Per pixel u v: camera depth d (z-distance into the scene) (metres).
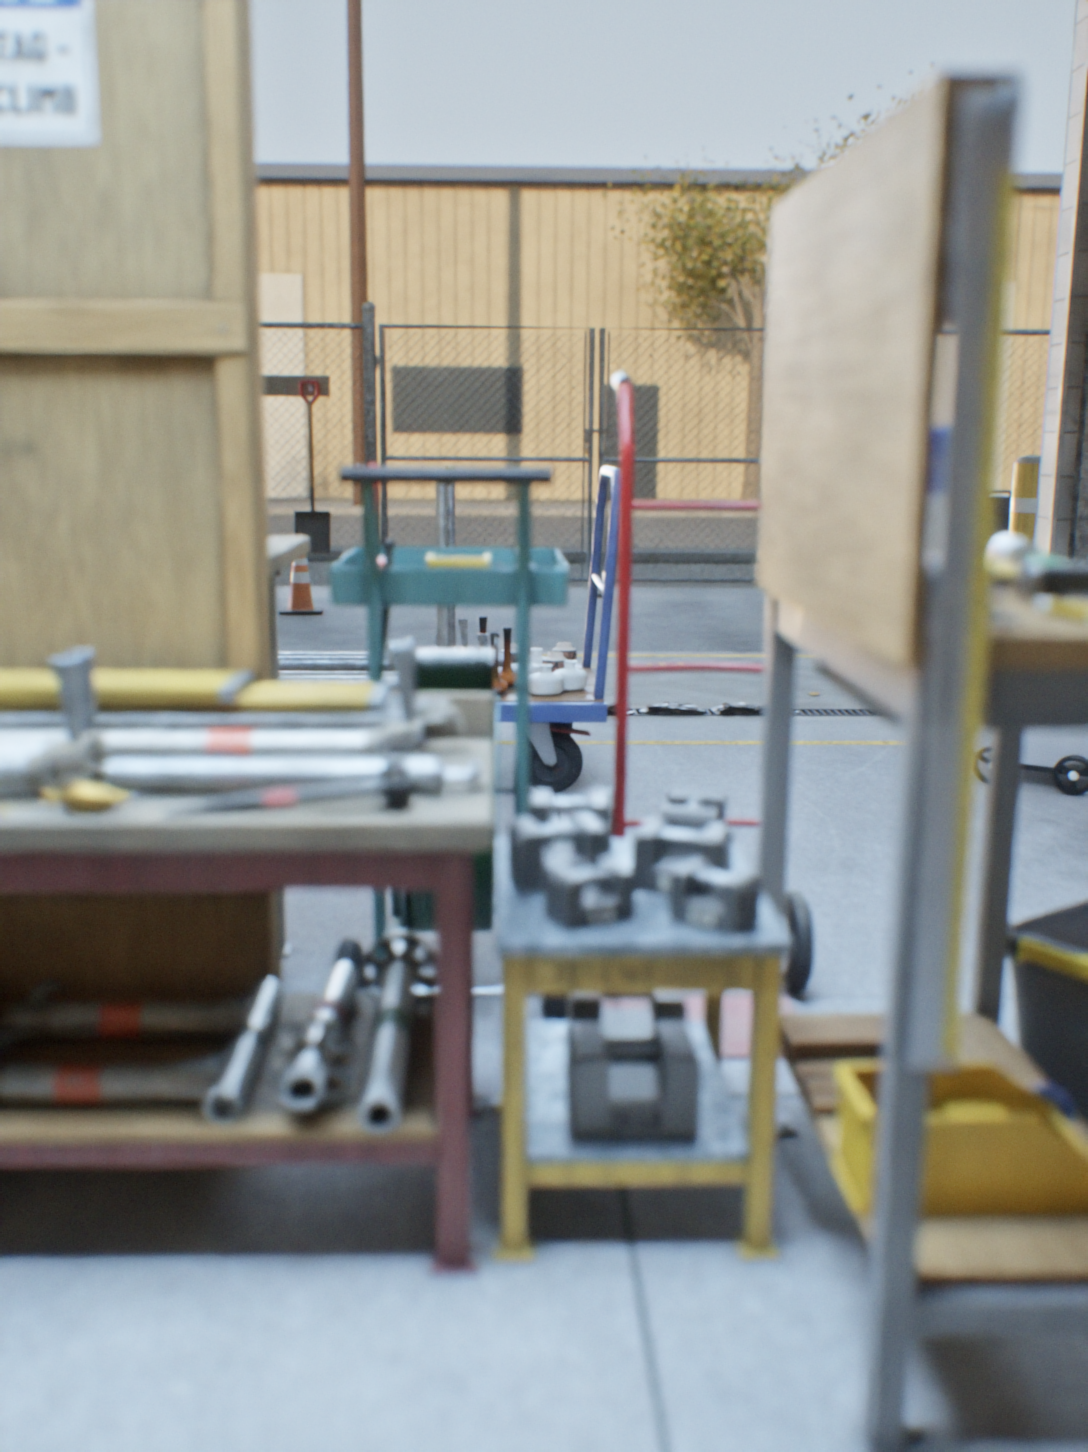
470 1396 1.586
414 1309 1.744
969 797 1.322
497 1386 1.603
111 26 1.969
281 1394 1.587
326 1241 1.891
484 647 4.340
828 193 1.624
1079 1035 2.147
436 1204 1.984
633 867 1.945
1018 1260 1.513
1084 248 4.963
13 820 1.675
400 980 2.083
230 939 2.241
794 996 2.739
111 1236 1.899
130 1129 1.785
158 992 2.256
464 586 2.323
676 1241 1.897
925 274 1.256
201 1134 1.785
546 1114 1.948
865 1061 1.954
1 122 1.989
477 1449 1.503
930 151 1.242
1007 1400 1.586
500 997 2.724
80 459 2.086
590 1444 1.512
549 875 1.829
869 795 4.307
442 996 1.751
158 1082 1.837
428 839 1.689
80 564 2.117
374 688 2.058
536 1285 1.796
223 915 2.233
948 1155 1.577
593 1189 2.027
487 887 2.431
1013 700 1.341
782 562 1.882
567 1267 1.835
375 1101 1.772
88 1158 1.789
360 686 2.078
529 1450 1.502
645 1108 1.877
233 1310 1.740
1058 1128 1.701
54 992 2.251
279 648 7.243
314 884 1.725
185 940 2.240
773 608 2.029
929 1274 1.489
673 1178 1.851
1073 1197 1.594
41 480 2.090
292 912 3.204
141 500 2.100
